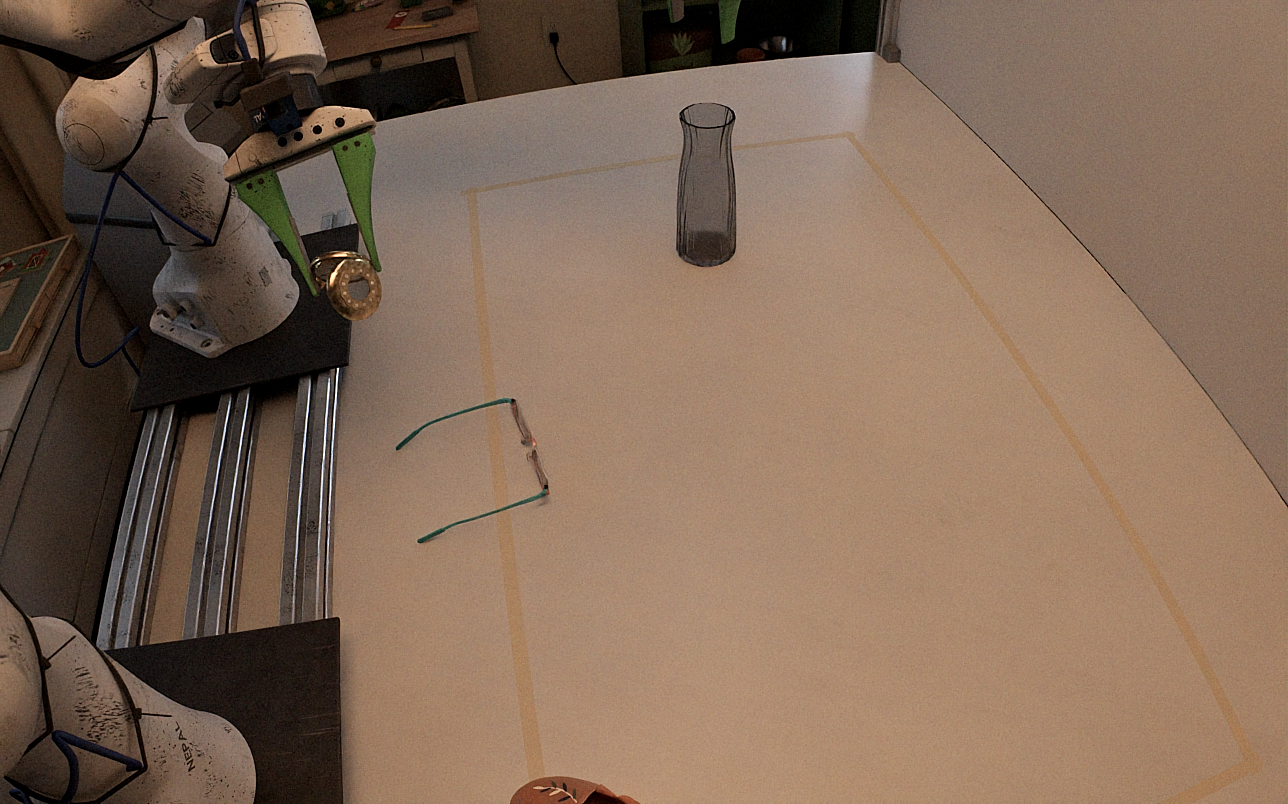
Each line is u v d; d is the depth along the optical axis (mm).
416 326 991
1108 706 598
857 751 607
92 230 1627
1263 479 727
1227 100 676
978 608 678
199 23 723
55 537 1521
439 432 871
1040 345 887
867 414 840
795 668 661
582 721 646
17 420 1426
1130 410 810
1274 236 660
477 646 700
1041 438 797
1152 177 834
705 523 767
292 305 963
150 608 733
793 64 1413
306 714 616
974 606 680
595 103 1349
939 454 796
